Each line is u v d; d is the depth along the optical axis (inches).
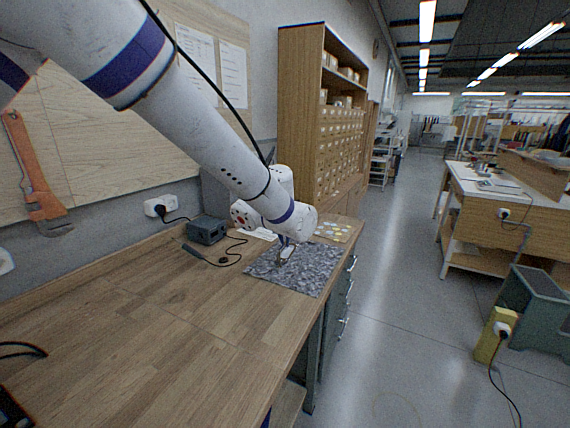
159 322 26.75
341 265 38.35
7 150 23.93
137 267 36.00
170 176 41.37
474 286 90.09
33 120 25.19
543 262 87.01
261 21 56.75
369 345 65.64
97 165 31.30
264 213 22.24
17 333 24.76
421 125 512.11
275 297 30.98
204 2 40.71
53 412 18.39
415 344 66.26
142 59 10.43
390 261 104.39
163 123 13.06
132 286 32.08
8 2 7.86
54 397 19.37
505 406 52.12
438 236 120.12
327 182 84.91
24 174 25.36
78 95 28.16
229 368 22.16
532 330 61.77
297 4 69.32
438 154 426.11
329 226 50.82
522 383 56.83
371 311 77.21
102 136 31.18
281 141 72.91
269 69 63.25
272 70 64.55
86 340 24.33
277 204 21.77
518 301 73.62
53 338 24.39
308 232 25.57
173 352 23.45
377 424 48.61
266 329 26.32
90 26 8.97
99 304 28.92
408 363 61.04
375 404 52.05
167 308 28.69
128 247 36.65
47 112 26.05
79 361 22.26
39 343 23.81
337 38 68.28
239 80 51.86
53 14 8.32
